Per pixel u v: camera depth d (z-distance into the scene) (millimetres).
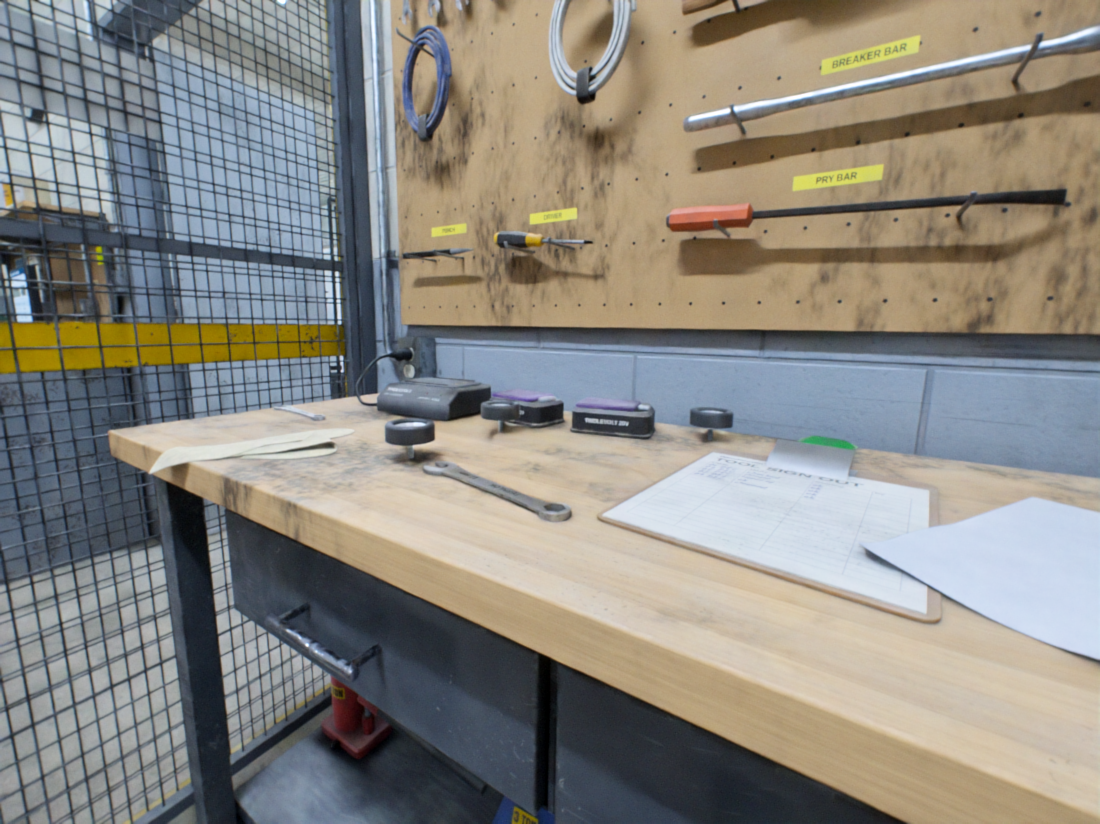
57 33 712
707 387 777
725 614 275
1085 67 500
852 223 625
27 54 724
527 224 900
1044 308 539
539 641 297
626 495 466
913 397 631
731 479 505
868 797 205
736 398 754
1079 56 501
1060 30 506
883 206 572
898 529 385
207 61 5876
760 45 656
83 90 776
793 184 655
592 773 333
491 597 315
